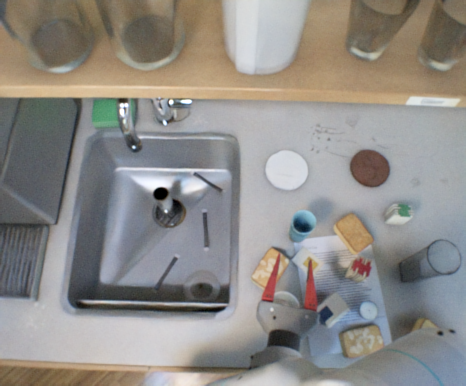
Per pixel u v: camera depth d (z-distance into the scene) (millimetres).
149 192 1093
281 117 984
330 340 798
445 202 908
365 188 919
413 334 395
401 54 538
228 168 1102
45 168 806
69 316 810
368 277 844
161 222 1099
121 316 807
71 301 836
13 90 519
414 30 554
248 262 854
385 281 842
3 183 657
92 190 962
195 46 538
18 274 807
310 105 997
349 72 525
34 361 778
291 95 524
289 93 520
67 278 834
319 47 540
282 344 640
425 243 873
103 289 998
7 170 667
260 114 987
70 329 800
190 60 529
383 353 351
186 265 1023
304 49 538
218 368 778
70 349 786
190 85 515
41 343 789
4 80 516
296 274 846
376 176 916
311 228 807
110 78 518
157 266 1021
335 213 896
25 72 521
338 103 1001
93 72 521
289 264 854
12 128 685
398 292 834
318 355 788
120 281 1006
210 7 564
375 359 339
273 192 913
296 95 524
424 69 530
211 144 982
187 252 1035
